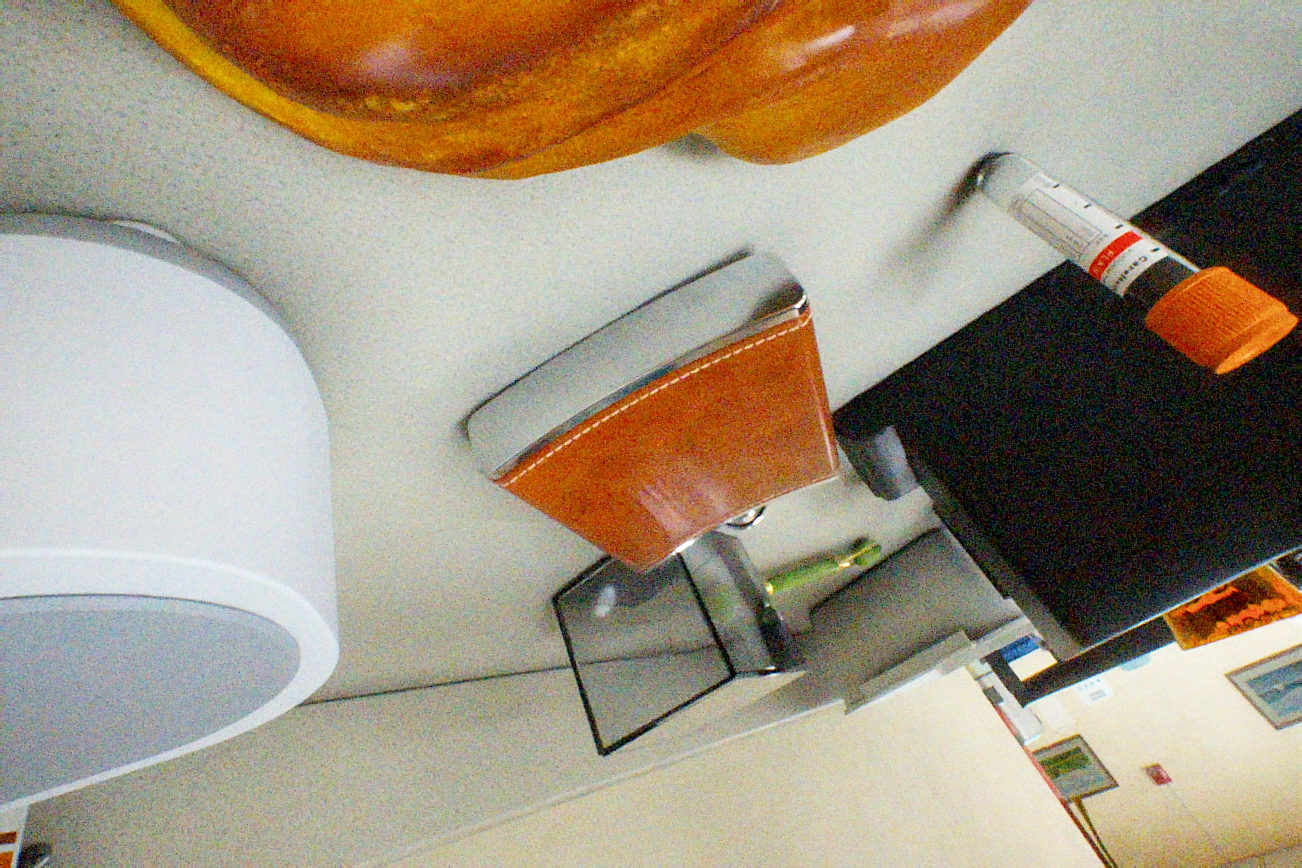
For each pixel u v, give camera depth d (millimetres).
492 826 301
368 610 230
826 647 516
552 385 153
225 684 87
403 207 112
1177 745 5127
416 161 78
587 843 337
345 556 196
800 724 539
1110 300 208
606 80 69
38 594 60
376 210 111
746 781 449
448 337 141
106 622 65
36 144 85
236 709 94
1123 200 204
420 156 77
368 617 235
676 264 150
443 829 277
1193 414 183
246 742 251
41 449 62
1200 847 4916
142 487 66
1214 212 202
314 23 57
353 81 62
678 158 126
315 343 128
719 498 216
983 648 613
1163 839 5076
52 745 82
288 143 97
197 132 91
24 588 59
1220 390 182
